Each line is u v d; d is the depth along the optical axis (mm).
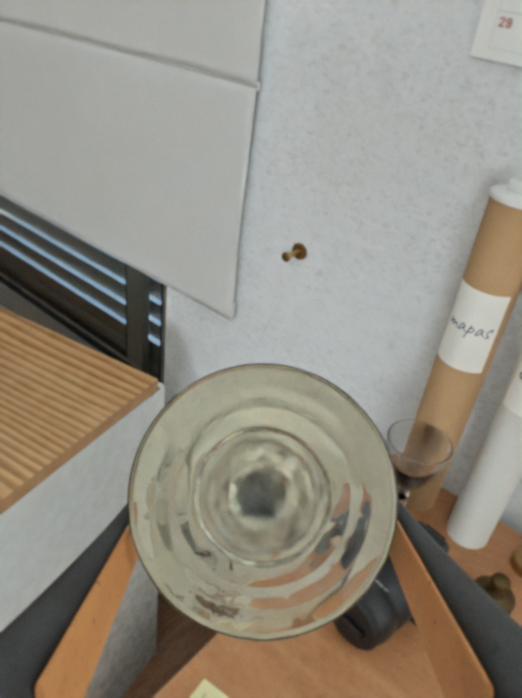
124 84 900
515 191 544
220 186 848
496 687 81
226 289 919
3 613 722
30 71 1044
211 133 823
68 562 820
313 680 543
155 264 1011
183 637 1340
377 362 815
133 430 853
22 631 91
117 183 998
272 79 759
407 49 635
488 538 697
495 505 656
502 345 688
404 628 600
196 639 1340
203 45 776
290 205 814
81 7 900
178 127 859
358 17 656
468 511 676
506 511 766
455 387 632
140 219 993
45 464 697
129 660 1169
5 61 1083
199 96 812
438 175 664
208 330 1026
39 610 98
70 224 1137
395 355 792
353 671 555
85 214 1092
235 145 803
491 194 542
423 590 113
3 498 646
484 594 104
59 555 792
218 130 813
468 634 93
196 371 1091
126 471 878
